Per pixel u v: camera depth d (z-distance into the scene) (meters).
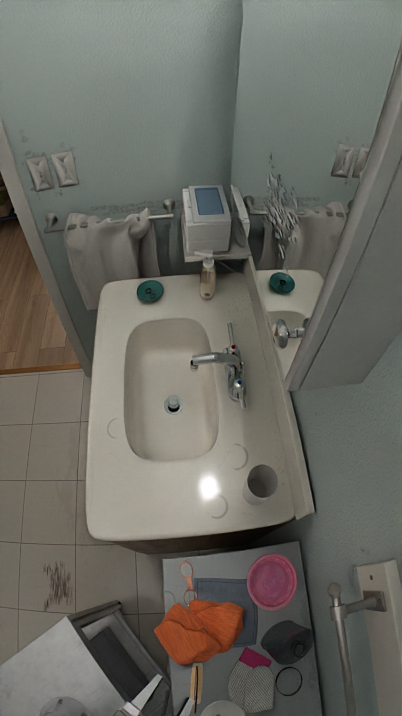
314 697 0.536
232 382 0.884
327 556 0.590
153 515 0.721
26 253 2.502
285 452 0.780
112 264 1.169
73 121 0.831
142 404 1.013
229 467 0.781
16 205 1.000
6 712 0.562
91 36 0.652
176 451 0.937
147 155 0.953
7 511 1.479
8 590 1.274
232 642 0.591
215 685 0.565
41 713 0.568
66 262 1.251
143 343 1.067
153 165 0.982
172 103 0.829
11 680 0.611
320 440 0.634
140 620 1.248
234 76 0.777
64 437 1.704
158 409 1.011
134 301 1.055
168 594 0.677
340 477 0.545
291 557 0.716
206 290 1.014
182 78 0.774
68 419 1.760
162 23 0.651
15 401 1.810
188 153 0.961
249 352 0.953
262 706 0.522
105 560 1.386
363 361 0.414
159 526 0.708
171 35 0.678
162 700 0.964
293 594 0.646
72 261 1.152
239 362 0.854
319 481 0.641
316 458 0.656
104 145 0.907
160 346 1.094
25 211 1.025
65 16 0.599
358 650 0.431
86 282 1.222
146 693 0.291
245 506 0.731
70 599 1.281
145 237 1.152
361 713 0.383
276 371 0.826
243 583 0.688
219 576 0.699
